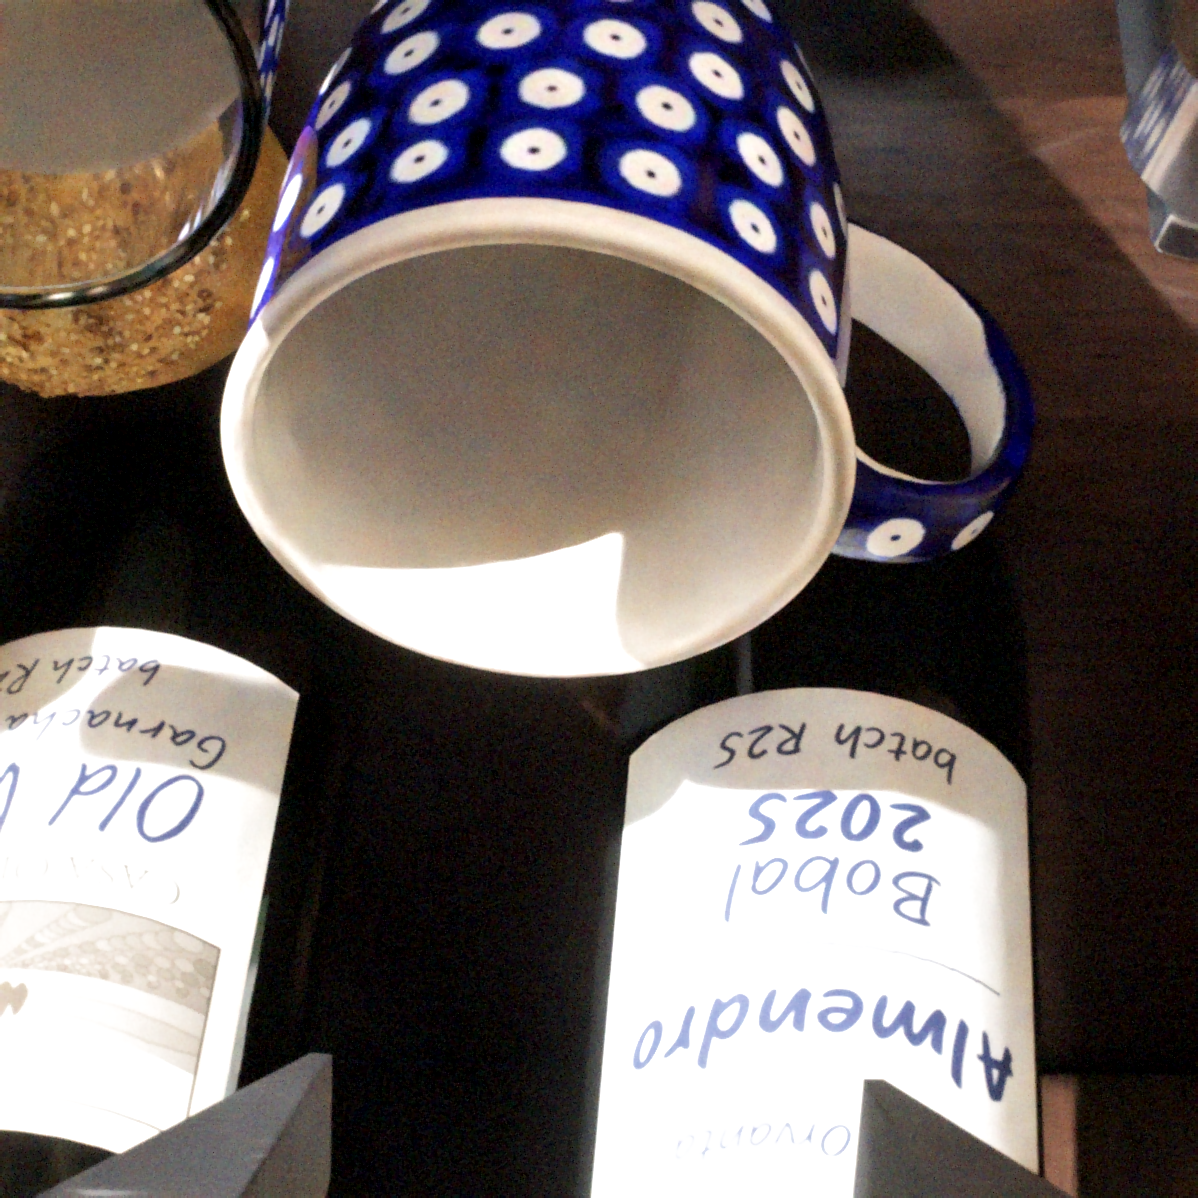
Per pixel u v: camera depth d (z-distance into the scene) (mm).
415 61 419
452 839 635
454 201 392
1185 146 366
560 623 451
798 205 416
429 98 411
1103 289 512
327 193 410
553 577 457
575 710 602
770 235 405
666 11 424
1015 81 482
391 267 479
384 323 474
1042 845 621
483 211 388
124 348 492
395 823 632
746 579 438
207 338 498
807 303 406
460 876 644
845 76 484
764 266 400
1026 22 474
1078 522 553
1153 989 654
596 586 455
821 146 434
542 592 455
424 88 413
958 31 476
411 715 607
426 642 446
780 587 431
